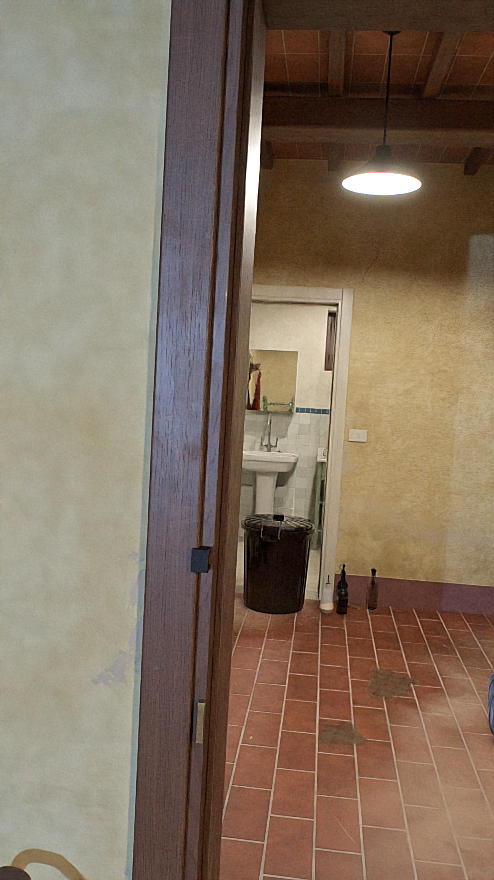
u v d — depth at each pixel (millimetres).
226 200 979
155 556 1013
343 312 4787
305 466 6719
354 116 3482
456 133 3465
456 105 3430
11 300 1023
